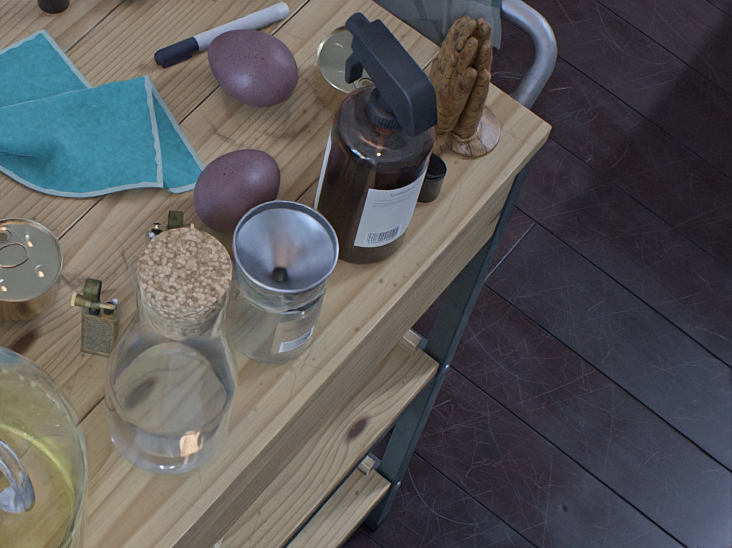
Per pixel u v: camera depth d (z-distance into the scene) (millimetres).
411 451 2041
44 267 1370
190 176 1452
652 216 2442
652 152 2491
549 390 2317
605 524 2232
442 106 1415
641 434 2290
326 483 1762
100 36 1516
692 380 2327
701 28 2596
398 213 1355
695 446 2283
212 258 1152
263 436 1350
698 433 2291
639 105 2528
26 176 1449
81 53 1507
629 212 2444
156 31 1519
